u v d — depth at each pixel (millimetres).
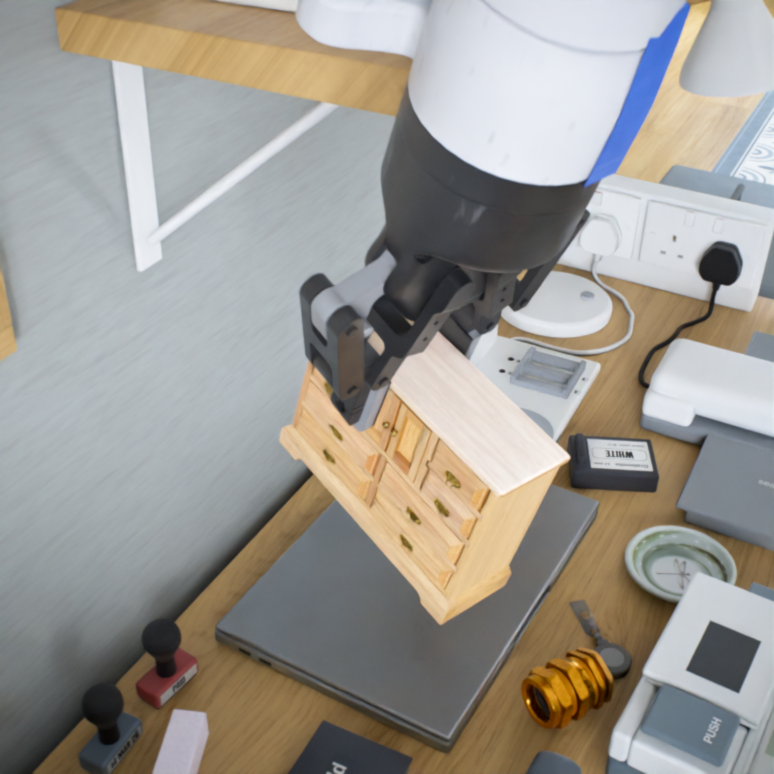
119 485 784
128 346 746
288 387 984
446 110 323
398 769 735
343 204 979
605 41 291
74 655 792
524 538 931
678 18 300
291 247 915
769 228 1250
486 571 478
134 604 849
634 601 899
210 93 747
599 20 285
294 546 916
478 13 299
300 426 515
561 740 779
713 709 717
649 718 710
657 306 1326
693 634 777
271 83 543
